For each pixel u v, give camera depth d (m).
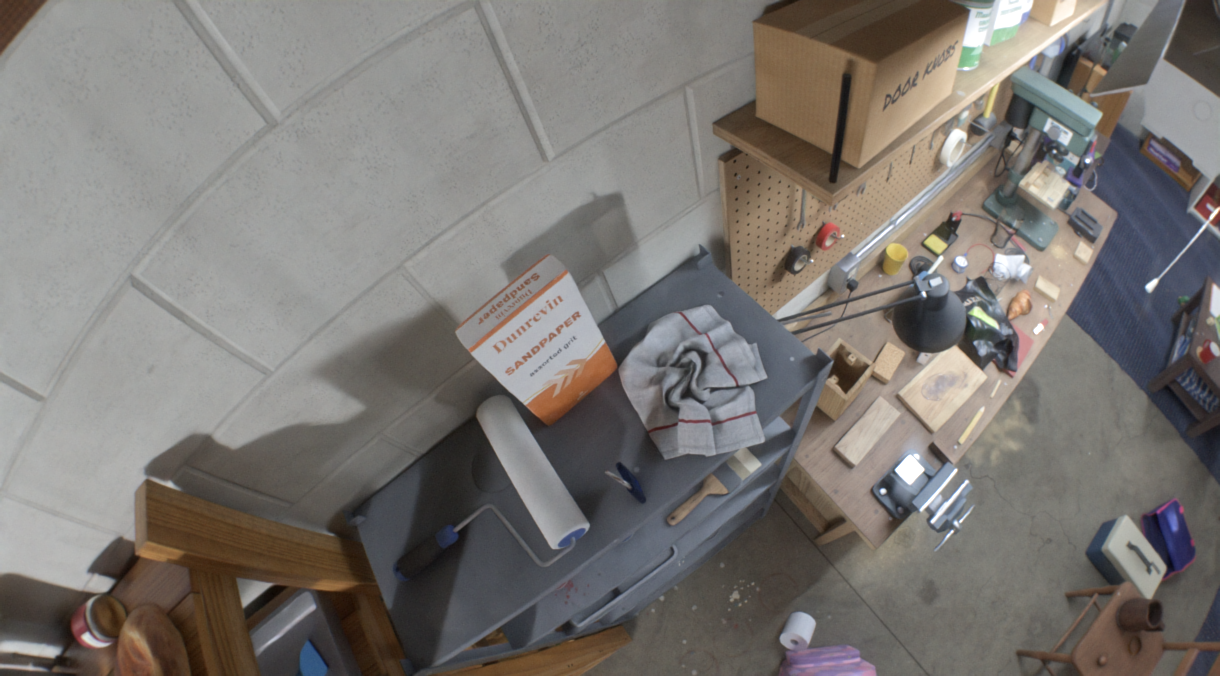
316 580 0.547
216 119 0.242
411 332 0.519
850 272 1.153
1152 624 0.790
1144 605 0.826
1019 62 0.550
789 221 0.828
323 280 0.401
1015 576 1.485
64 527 0.290
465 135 0.396
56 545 0.286
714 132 0.578
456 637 0.536
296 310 0.400
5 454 0.199
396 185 0.388
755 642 1.656
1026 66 1.080
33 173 0.144
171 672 0.266
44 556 0.273
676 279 0.740
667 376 0.627
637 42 0.426
